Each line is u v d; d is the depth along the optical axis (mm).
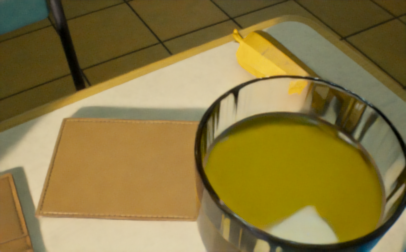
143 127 304
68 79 1436
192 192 270
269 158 192
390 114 324
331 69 356
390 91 341
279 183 183
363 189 182
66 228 256
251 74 349
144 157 287
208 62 358
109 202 263
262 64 326
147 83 340
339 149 196
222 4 1748
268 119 207
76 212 258
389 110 327
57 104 324
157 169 280
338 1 1791
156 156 287
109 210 260
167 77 345
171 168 281
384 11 1756
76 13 1688
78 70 729
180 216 258
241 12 1713
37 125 309
